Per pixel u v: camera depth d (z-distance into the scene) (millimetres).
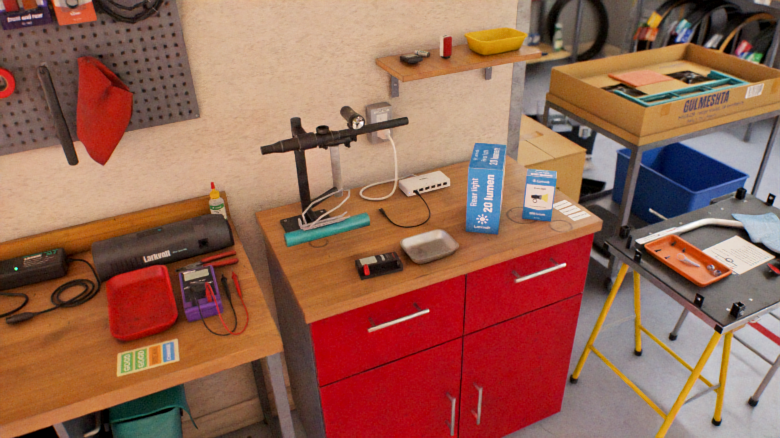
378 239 1601
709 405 2173
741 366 2331
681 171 3154
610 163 3899
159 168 1592
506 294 1640
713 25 4800
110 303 1354
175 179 1626
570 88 2576
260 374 2037
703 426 2093
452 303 1563
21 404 1137
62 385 1178
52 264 1468
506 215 1686
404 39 1715
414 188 1787
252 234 1815
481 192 1544
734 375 2292
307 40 1595
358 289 1418
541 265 1644
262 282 1918
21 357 1249
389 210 1731
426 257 1480
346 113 1461
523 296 1677
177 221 1667
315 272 1482
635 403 2196
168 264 1531
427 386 1690
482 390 1742
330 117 1736
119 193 1578
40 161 1453
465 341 1664
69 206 1537
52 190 1499
